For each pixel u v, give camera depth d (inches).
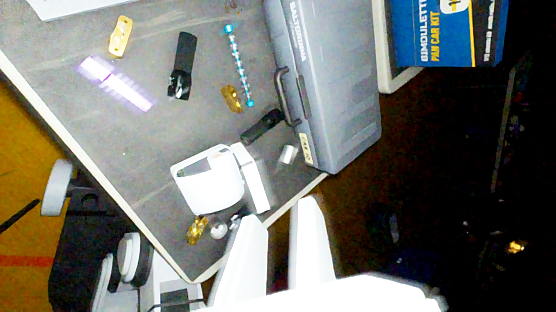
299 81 17.80
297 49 17.06
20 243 32.86
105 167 13.70
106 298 31.21
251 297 4.36
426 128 120.03
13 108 29.94
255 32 18.03
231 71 17.43
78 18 11.77
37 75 11.26
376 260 113.24
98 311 29.12
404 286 2.87
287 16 16.29
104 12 12.34
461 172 184.87
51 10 10.83
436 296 81.19
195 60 15.68
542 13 280.43
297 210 68.98
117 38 11.96
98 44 12.44
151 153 15.11
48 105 11.70
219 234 18.11
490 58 22.85
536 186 399.27
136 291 33.81
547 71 320.20
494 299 593.65
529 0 217.94
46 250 34.79
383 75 31.95
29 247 33.53
